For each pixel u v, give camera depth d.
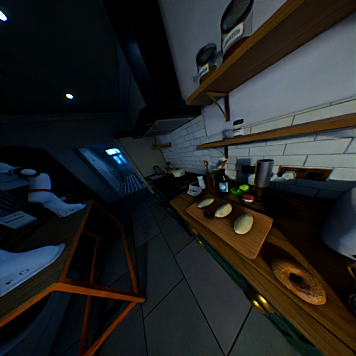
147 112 0.485
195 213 0.516
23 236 0.784
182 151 1.156
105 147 5.661
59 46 0.782
